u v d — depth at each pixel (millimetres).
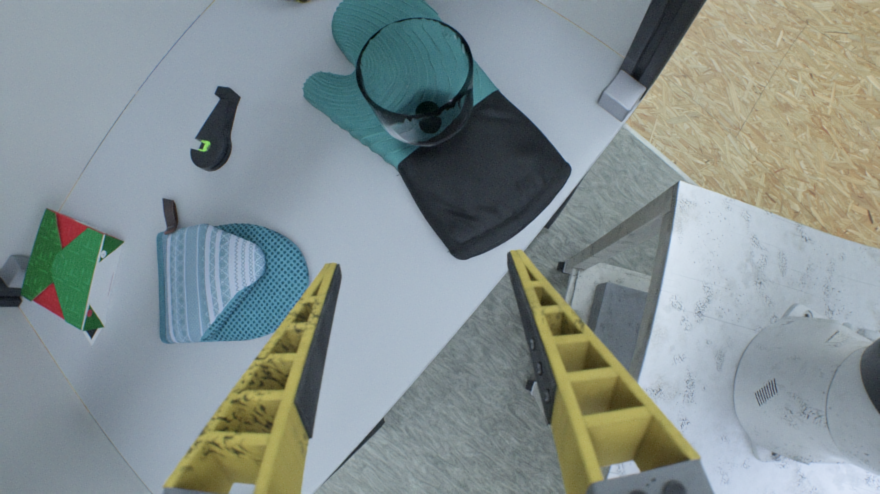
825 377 299
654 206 542
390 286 506
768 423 373
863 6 1308
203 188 549
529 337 123
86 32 454
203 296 487
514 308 1345
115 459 510
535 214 460
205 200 546
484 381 1331
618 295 1006
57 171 542
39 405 477
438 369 1350
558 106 508
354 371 500
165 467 514
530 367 1320
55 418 481
